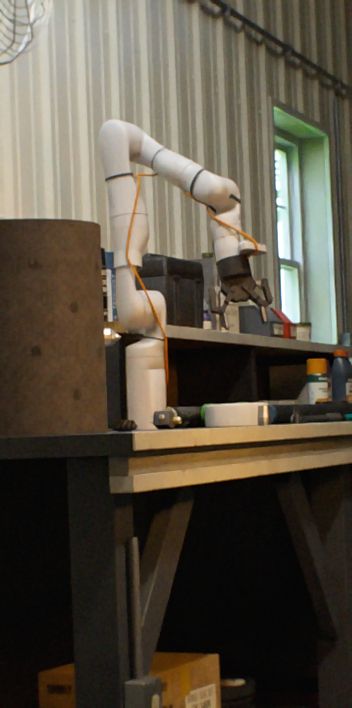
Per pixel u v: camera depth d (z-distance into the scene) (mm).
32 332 3256
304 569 4496
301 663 5230
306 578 4518
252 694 4466
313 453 4258
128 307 4217
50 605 4540
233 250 4107
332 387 5938
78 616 3178
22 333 3253
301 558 4470
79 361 3299
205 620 5665
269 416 4048
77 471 3186
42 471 4535
